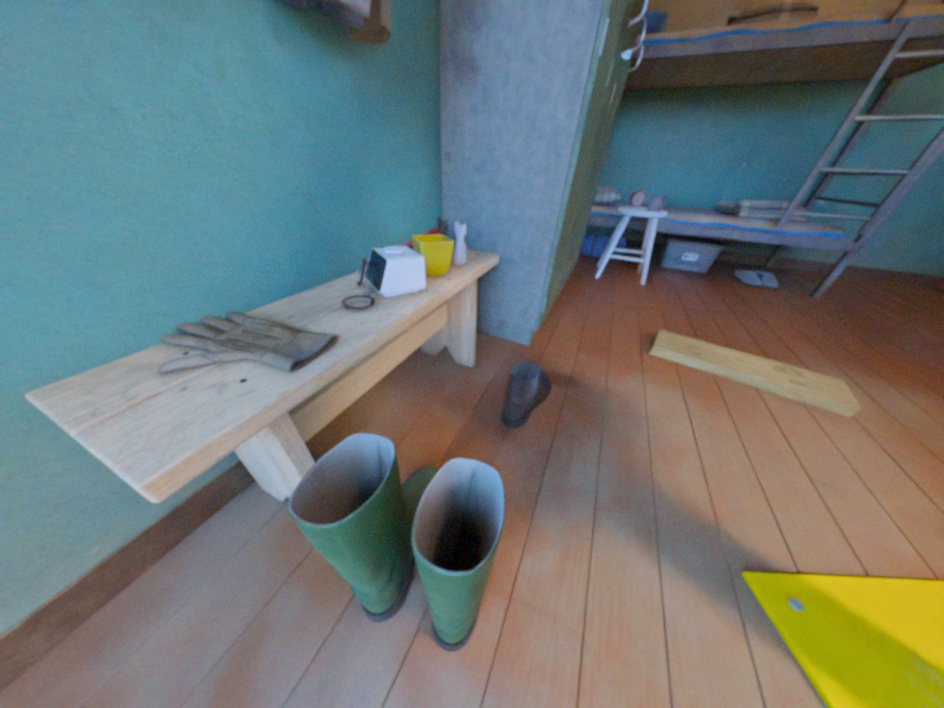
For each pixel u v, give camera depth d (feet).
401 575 1.485
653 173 8.171
